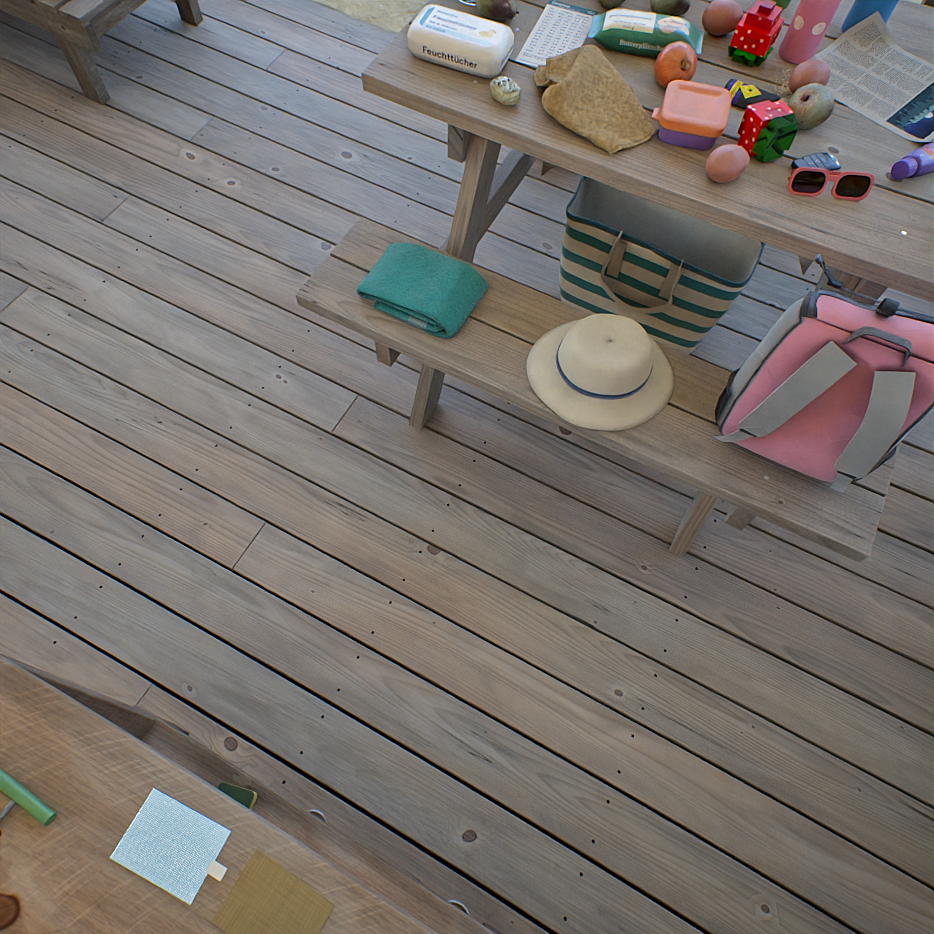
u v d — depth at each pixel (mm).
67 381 1908
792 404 1088
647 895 1408
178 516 1734
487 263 2145
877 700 1573
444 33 1340
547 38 1432
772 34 1343
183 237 2161
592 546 1723
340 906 744
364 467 1810
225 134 2378
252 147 2354
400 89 1353
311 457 1819
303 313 2039
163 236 2161
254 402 1893
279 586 1658
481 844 1421
